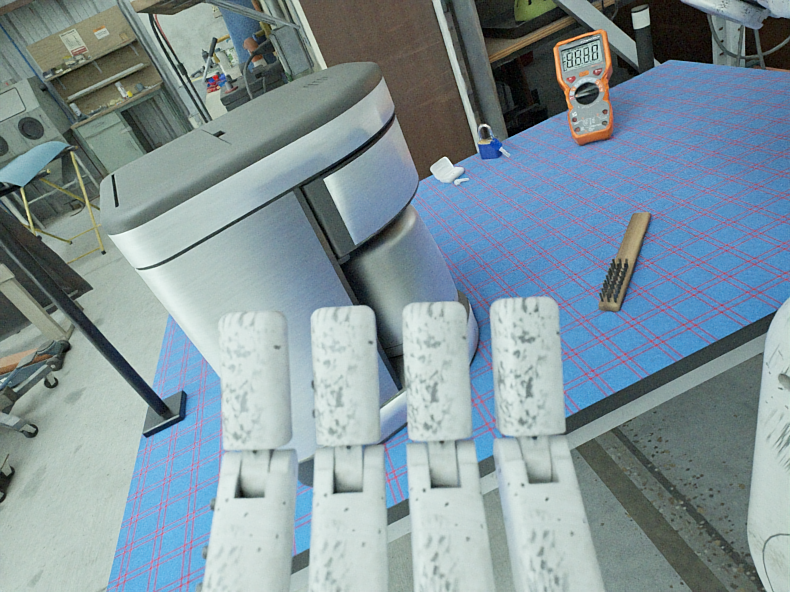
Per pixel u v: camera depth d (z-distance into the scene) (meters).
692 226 0.669
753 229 0.623
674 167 0.794
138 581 0.545
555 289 0.670
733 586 1.007
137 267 0.405
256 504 0.104
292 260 0.445
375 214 0.473
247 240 0.421
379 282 0.543
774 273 0.557
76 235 5.219
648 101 1.016
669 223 0.691
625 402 0.524
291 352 0.476
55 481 2.113
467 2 1.136
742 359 0.557
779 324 0.172
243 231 0.417
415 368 0.109
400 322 0.567
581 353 0.568
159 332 2.864
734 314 0.534
